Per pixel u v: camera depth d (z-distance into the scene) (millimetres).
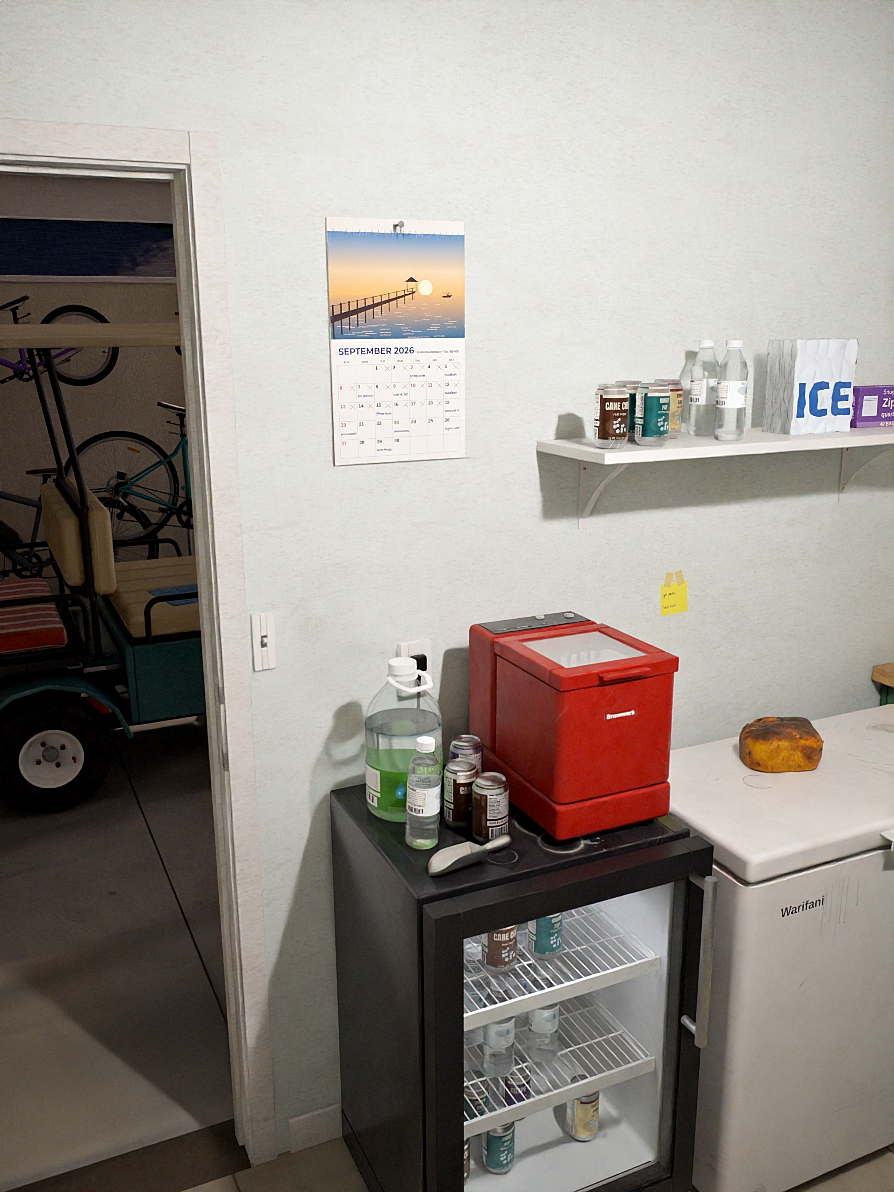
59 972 2975
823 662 2683
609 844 1875
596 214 2118
